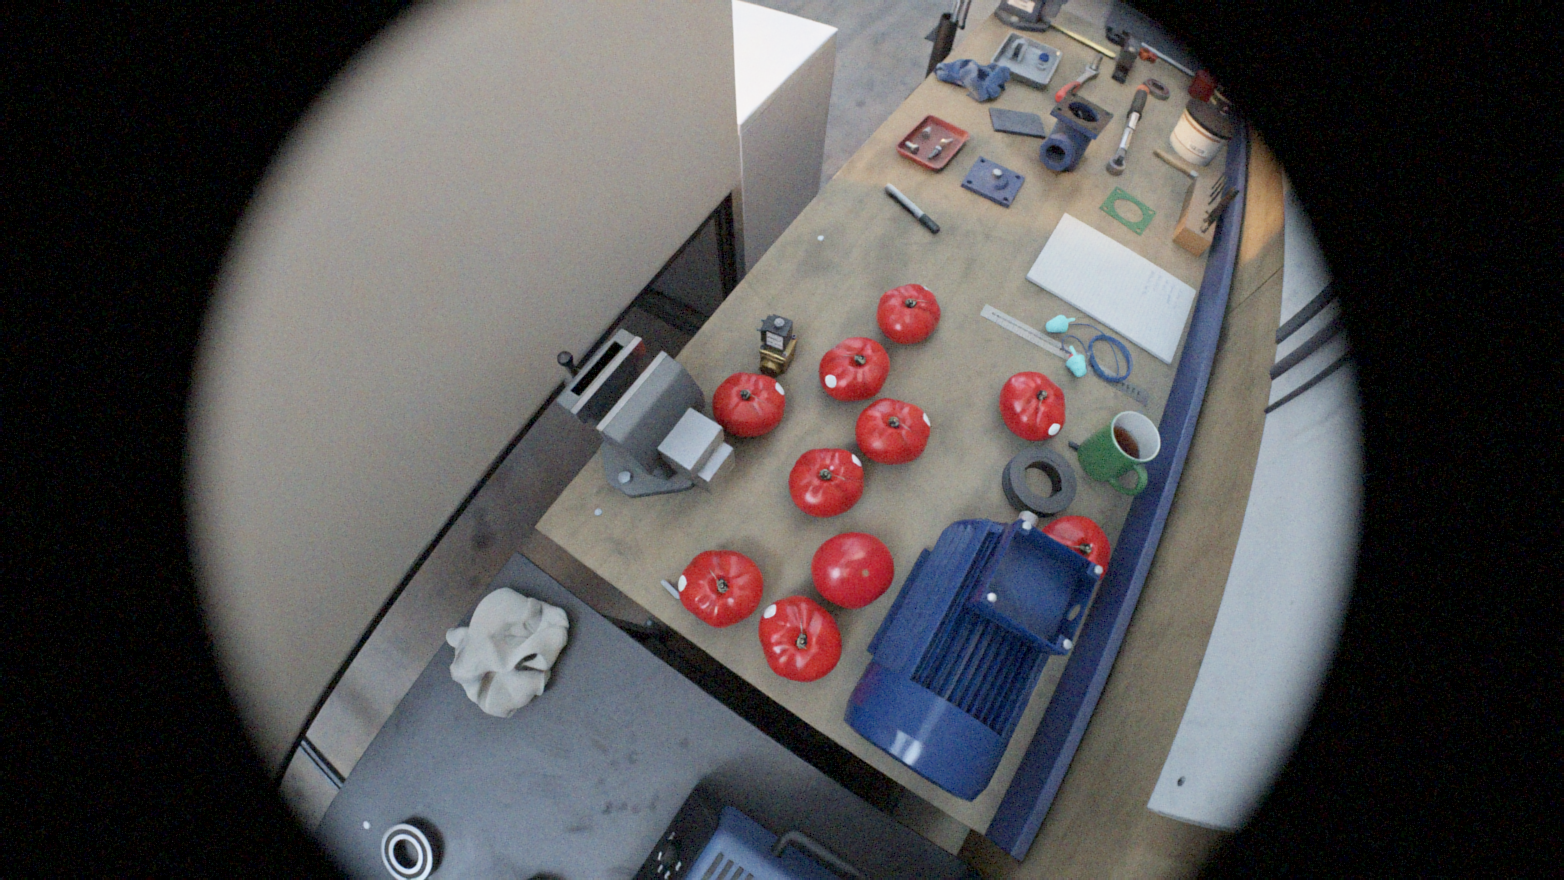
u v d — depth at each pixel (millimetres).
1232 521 540
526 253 657
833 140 2298
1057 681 665
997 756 499
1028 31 1221
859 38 2628
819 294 877
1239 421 624
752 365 826
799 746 1274
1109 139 1061
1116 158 1006
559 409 1789
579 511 737
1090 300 879
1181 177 1030
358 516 617
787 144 1377
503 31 452
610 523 732
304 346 451
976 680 502
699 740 636
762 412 729
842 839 597
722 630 683
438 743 622
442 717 634
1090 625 671
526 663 639
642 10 586
